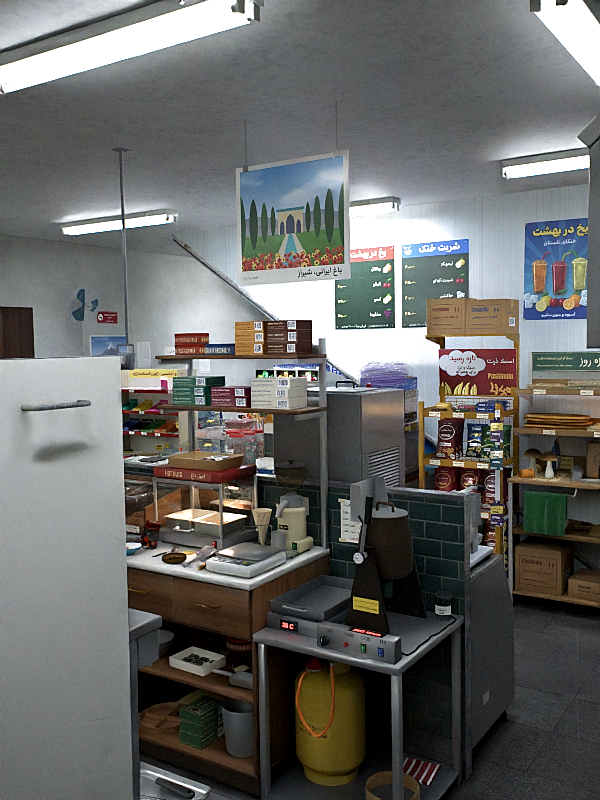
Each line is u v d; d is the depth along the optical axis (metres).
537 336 5.746
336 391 3.728
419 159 4.643
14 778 1.359
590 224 0.438
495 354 5.699
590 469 5.426
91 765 1.504
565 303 5.622
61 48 2.708
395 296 6.344
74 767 1.469
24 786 1.377
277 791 3.171
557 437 5.717
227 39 2.764
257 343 3.519
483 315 5.498
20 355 4.565
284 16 2.578
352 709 3.176
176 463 3.683
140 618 1.721
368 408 3.639
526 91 3.410
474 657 3.394
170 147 4.259
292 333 3.413
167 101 3.454
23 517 1.359
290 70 3.086
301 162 3.588
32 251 7.744
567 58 3.022
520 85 3.327
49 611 1.410
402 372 5.639
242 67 3.044
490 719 3.581
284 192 3.649
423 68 3.093
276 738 3.282
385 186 5.436
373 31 2.716
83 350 8.288
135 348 8.941
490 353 5.718
